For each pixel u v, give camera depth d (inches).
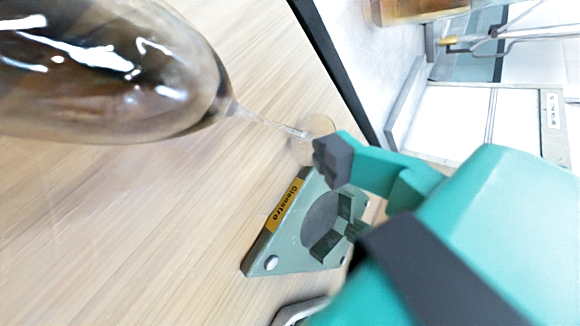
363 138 15.48
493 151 2.29
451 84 25.47
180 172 5.50
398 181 2.09
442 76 31.90
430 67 33.08
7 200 3.41
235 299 7.90
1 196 3.36
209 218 6.42
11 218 3.47
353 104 14.90
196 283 6.45
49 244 3.86
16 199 3.48
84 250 4.26
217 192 6.48
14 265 3.58
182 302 6.19
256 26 6.56
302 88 8.87
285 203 8.74
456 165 18.51
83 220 4.17
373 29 13.53
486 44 34.94
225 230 6.98
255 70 6.81
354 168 2.58
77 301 4.31
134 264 5.02
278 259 8.54
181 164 5.48
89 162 4.09
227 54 5.96
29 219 3.62
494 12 40.28
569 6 32.95
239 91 6.48
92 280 4.45
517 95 20.92
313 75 9.32
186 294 6.25
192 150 5.65
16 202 3.48
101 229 4.42
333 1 9.55
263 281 9.05
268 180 8.20
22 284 3.69
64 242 4.01
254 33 6.54
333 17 9.76
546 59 27.92
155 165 5.01
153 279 5.43
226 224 6.97
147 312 5.45
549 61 27.51
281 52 7.57
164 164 5.16
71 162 3.90
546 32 20.57
